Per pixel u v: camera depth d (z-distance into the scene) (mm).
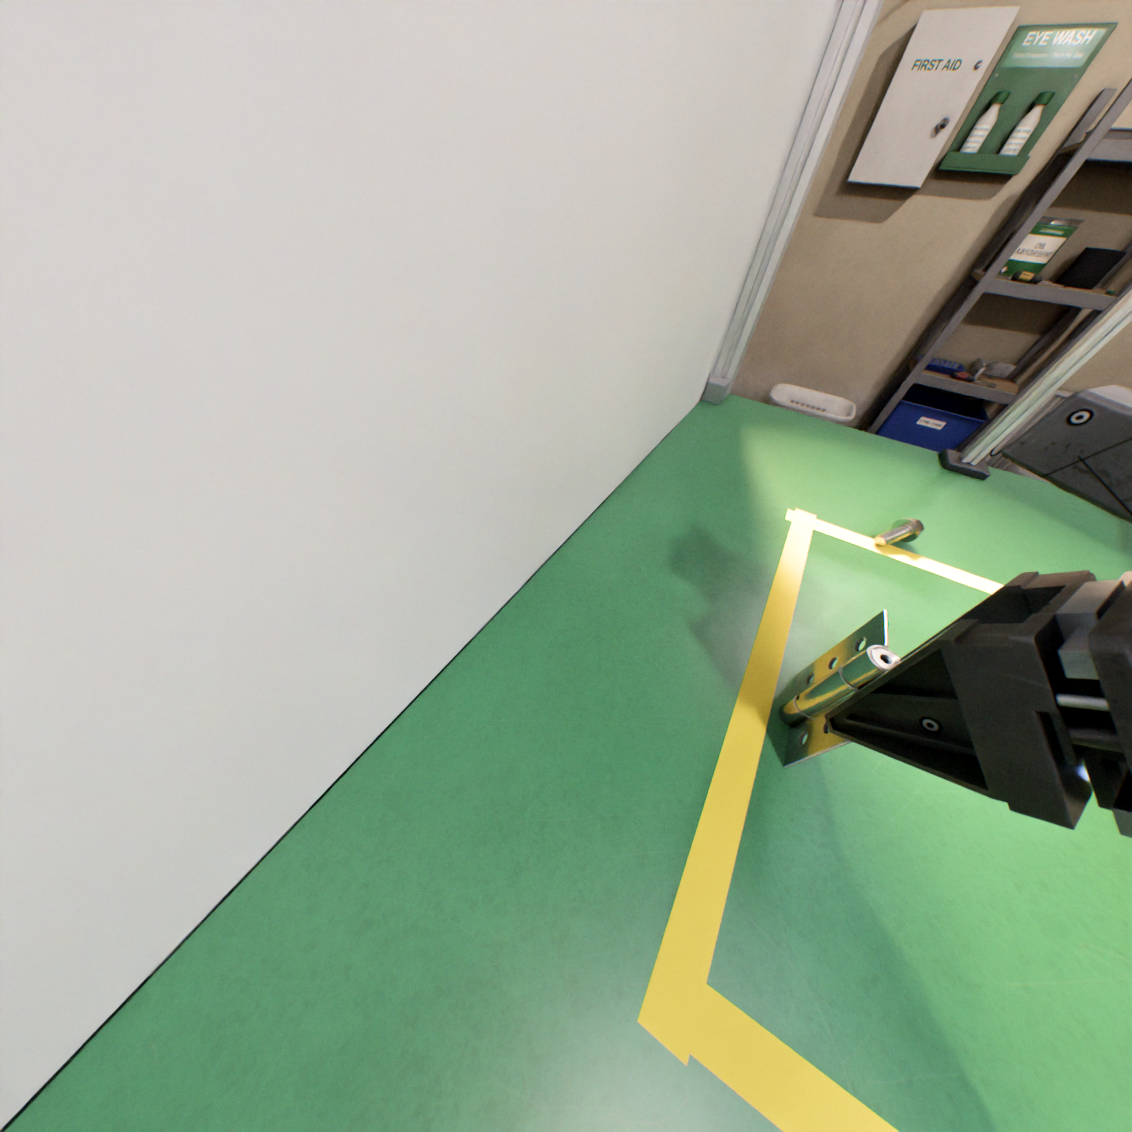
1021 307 1729
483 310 167
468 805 228
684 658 310
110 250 77
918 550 433
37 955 126
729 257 451
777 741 269
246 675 147
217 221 88
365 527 164
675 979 184
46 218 70
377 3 95
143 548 103
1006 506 515
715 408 672
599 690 285
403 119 110
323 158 99
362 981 176
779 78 338
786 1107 160
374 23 96
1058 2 1276
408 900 197
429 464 180
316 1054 161
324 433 131
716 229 371
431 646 258
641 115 199
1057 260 1600
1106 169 1418
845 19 395
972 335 1863
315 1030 165
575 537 404
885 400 2175
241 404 107
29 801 106
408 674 248
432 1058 163
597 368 285
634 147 206
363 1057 161
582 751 254
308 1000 171
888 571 404
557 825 224
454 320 156
